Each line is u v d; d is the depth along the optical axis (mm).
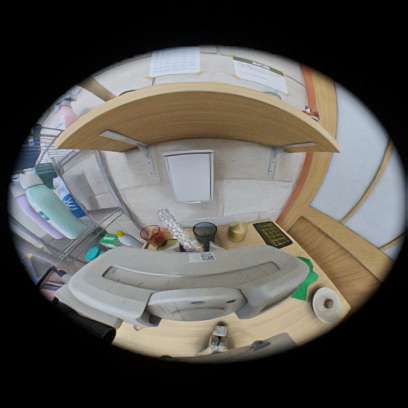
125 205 262
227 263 58
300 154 191
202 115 64
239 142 177
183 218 338
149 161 182
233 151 195
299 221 269
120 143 92
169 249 87
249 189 282
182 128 100
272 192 301
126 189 228
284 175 252
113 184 200
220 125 95
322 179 148
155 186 237
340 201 102
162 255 64
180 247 105
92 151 104
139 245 311
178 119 69
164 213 121
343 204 93
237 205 324
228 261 61
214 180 254
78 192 167
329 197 139
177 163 130
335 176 105
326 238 136
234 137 150
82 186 160
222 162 215
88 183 168
